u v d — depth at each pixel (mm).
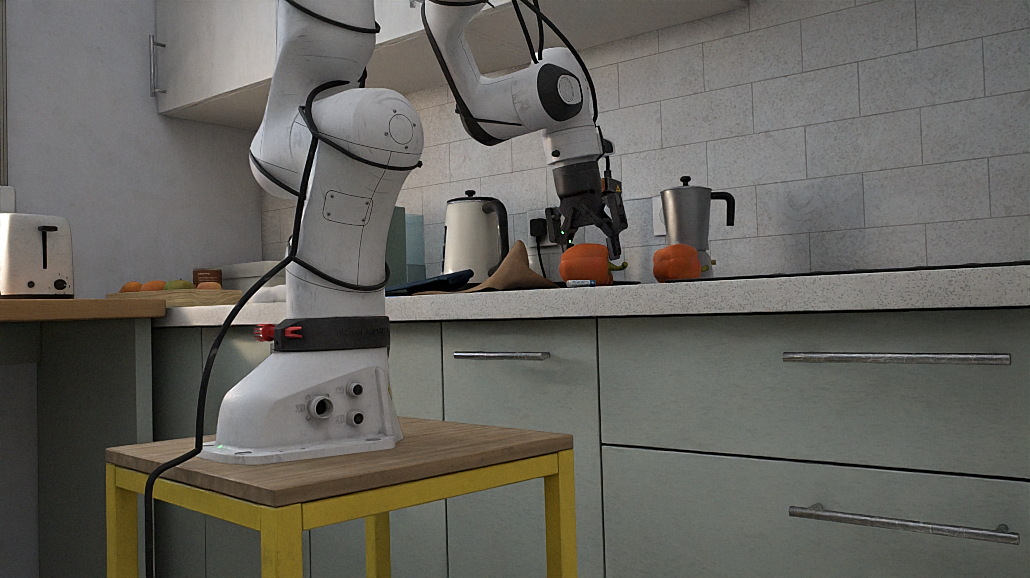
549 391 1269
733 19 1706
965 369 926
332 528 1572
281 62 963
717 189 1725
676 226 1588
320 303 930
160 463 874
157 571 1948
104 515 1922
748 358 1078
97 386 1947
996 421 907
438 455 860
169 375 1922
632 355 1182
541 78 1282
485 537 1344
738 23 1700
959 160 1452
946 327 938
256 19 2133
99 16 2312
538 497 1281
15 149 2134
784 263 1639
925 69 1486
